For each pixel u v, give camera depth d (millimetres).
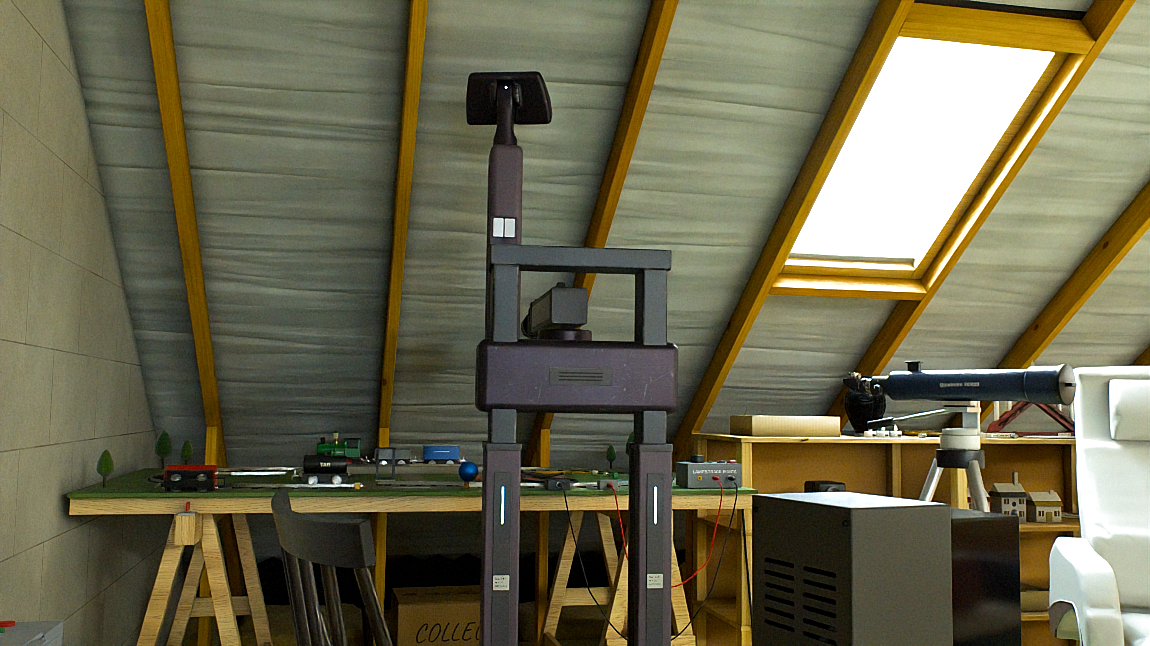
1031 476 3826
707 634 3507
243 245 3098
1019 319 3860
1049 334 3792
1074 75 2828
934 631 1064
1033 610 3349
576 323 2594
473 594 4082
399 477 3197
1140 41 2881
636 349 2389
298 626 1365
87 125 2678
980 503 2336
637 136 2818
